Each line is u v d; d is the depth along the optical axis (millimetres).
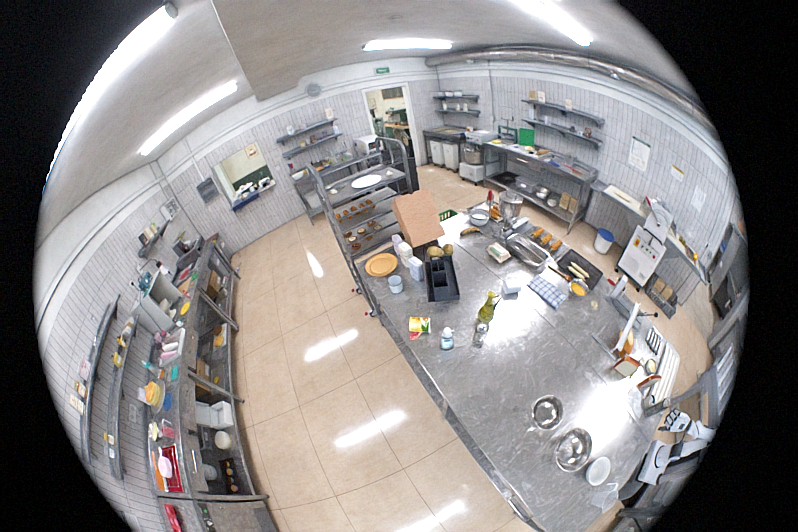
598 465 415
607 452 437
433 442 1383
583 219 2624
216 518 474
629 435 419
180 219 2702
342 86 3037
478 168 3568
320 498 1135
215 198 3160
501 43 1679
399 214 1445
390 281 1344
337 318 2374
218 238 3462
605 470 362
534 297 1119
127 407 633
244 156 6159
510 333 1018
